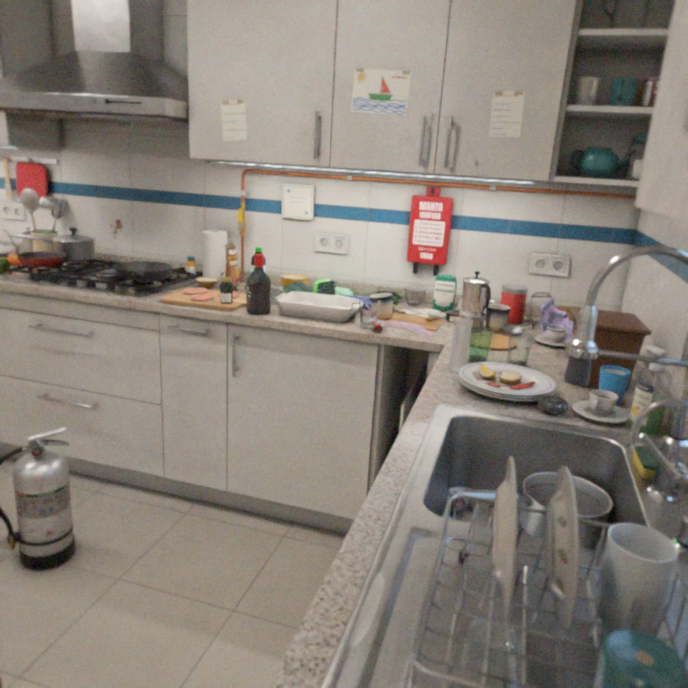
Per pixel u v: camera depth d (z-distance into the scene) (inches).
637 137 80.88
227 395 94.53
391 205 101.76
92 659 71.18
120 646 73.26
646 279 79.59
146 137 111.44
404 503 41.69
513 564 27.14
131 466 103.71
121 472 108.09
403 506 41.32
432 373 68.74
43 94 93.50
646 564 28.53
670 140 15.64
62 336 100.53
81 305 97.73
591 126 89.56
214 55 90.57
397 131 85.86
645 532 31.18
